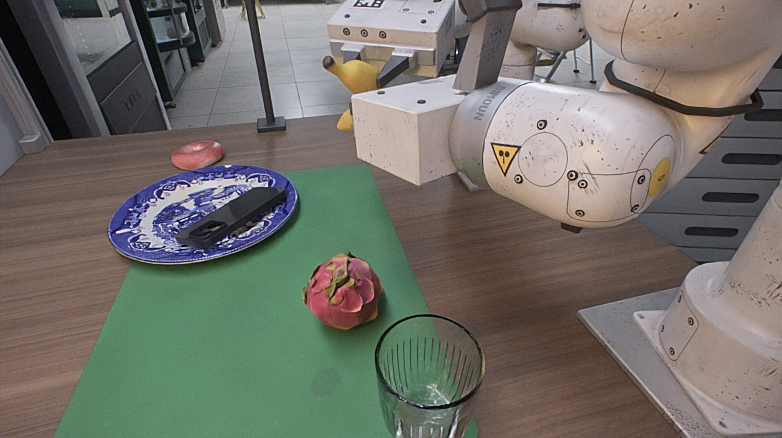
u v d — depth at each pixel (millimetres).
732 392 340
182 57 3327
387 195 667
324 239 563
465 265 523
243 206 582
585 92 220
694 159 243
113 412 359
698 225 1377
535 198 233
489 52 269
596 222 217
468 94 279
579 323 445
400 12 442
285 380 384
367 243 555
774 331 320
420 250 549
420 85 337
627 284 495
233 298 471
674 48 181
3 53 741
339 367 395
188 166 729
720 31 174
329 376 387
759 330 326
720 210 1339
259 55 818
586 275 508
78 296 481
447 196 664
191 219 591
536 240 566
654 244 559
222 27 5022
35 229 591
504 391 378
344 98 3295
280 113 3015
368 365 397
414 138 269
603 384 384
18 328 442
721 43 181
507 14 259
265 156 787
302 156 787
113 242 521
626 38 185
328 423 350
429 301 472
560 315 454
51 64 1134
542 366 400
